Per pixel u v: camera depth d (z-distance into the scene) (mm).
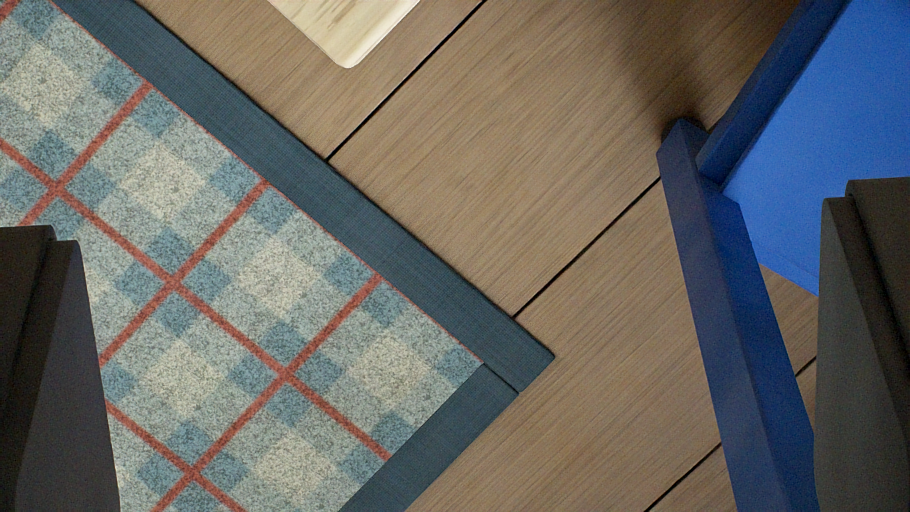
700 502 1494
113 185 1426
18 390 168
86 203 1430
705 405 1472
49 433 171
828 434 191
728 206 1253
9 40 1397
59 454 174
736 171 1264
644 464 1486
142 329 1457
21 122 1413
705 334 1096
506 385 1465
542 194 1428
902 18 1235
